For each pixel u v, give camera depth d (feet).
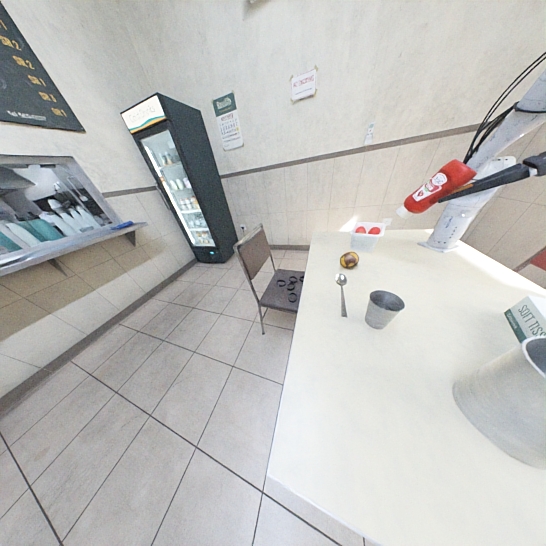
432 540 0.571
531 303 1.069
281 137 5.232
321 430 0.849
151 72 5.318
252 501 1.971
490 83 3.410
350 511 0.641
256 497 1.991
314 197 6.053
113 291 5.024
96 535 1.934
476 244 4.919
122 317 5.315
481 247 4.761
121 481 2.274
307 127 4.858
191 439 2.541
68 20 3.779
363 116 4.327
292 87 4.390
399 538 0.582
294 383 1.055
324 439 0.820
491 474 0.664
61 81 3.749
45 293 3.762
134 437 2.670
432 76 3.592
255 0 3.741
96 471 2.397
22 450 2.749
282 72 4.323
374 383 0.989
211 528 1.858
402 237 2.586
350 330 1.320
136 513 2.025
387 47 3.554
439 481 0.668
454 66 3.427
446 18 3.139
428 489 0.657
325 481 0.711
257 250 3.009
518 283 1.467
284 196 6.414
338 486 0.695
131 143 5.182
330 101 4.359
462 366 0.995
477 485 0.648
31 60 3.320
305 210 6.482
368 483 0.690
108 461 2.470
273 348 3.648
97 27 4.246
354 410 0.897
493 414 0.692
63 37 3.728
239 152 5.951
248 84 4.701
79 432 2.845
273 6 3.720
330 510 0.650
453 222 1.891
